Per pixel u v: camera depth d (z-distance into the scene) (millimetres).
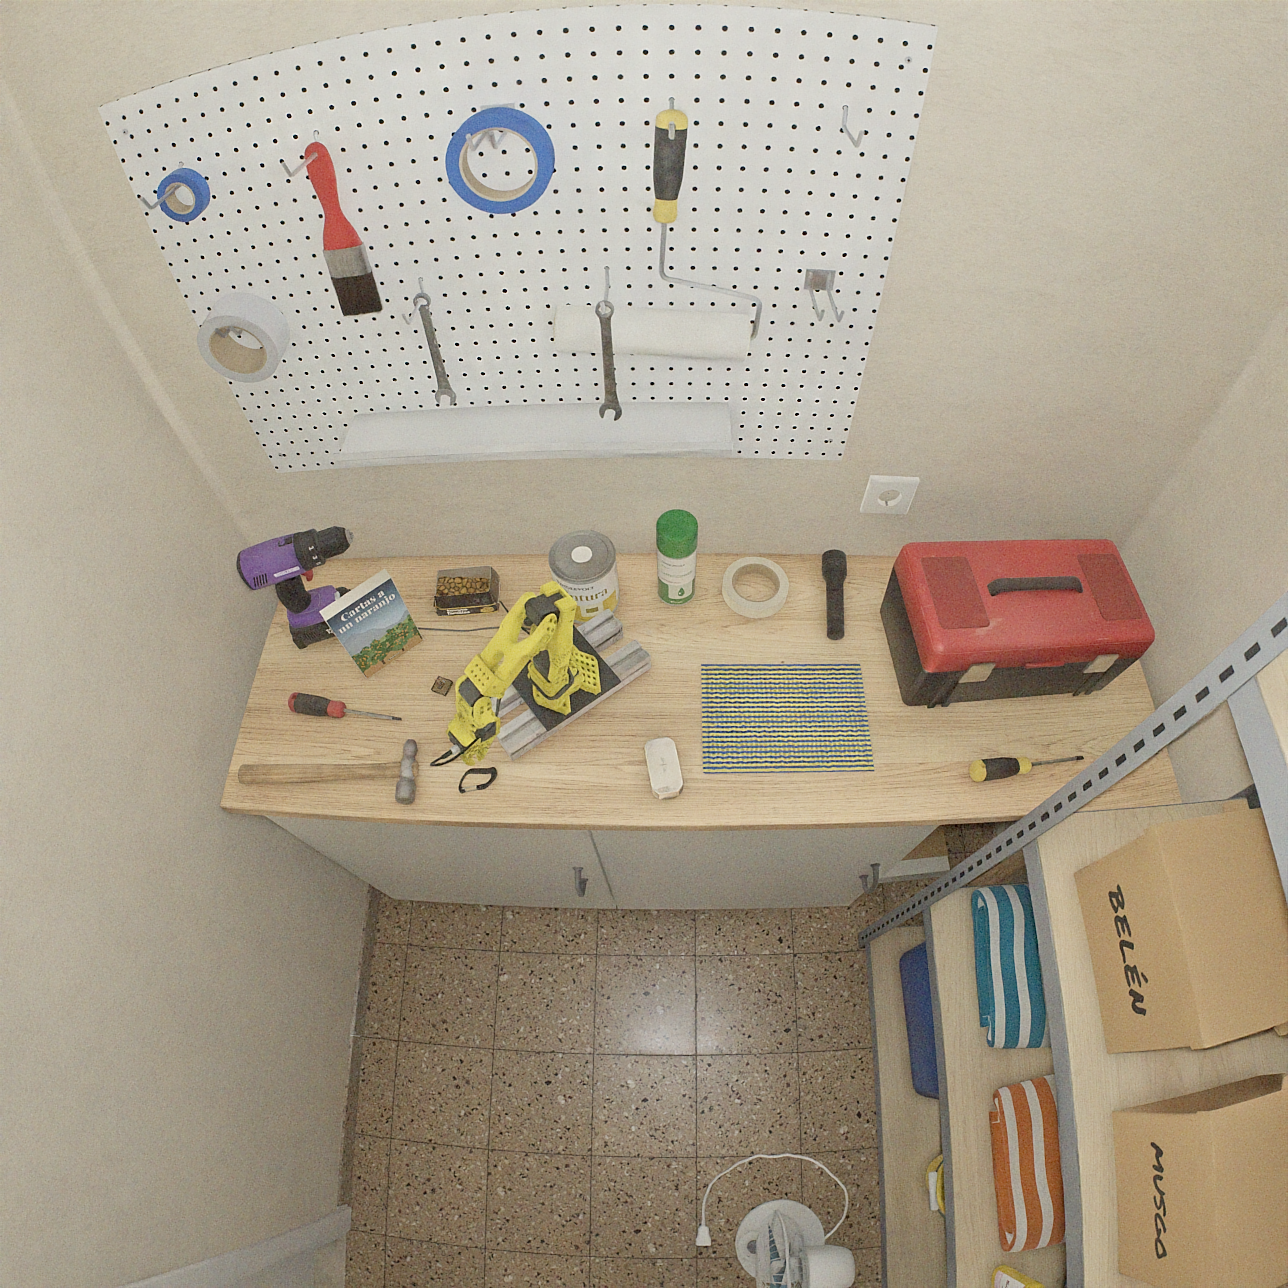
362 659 1110
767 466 1099
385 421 955
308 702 1095
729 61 572
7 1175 520
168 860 962
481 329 854
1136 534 1197
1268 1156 491
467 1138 1499
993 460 1067
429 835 1188
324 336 845
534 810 1041
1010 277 786
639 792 1055
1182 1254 498
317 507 1164
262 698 1132
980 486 1120
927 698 1097
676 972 1718
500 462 1090
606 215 724
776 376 923
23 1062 602
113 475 838
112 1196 686
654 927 1777
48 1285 510
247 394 916
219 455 1042
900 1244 1286
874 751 1086
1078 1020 757
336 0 502
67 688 764
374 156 643
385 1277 1307
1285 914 620
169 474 968
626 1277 1336
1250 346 818
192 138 586
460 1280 1317
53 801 728
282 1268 1166
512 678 886
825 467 1098
